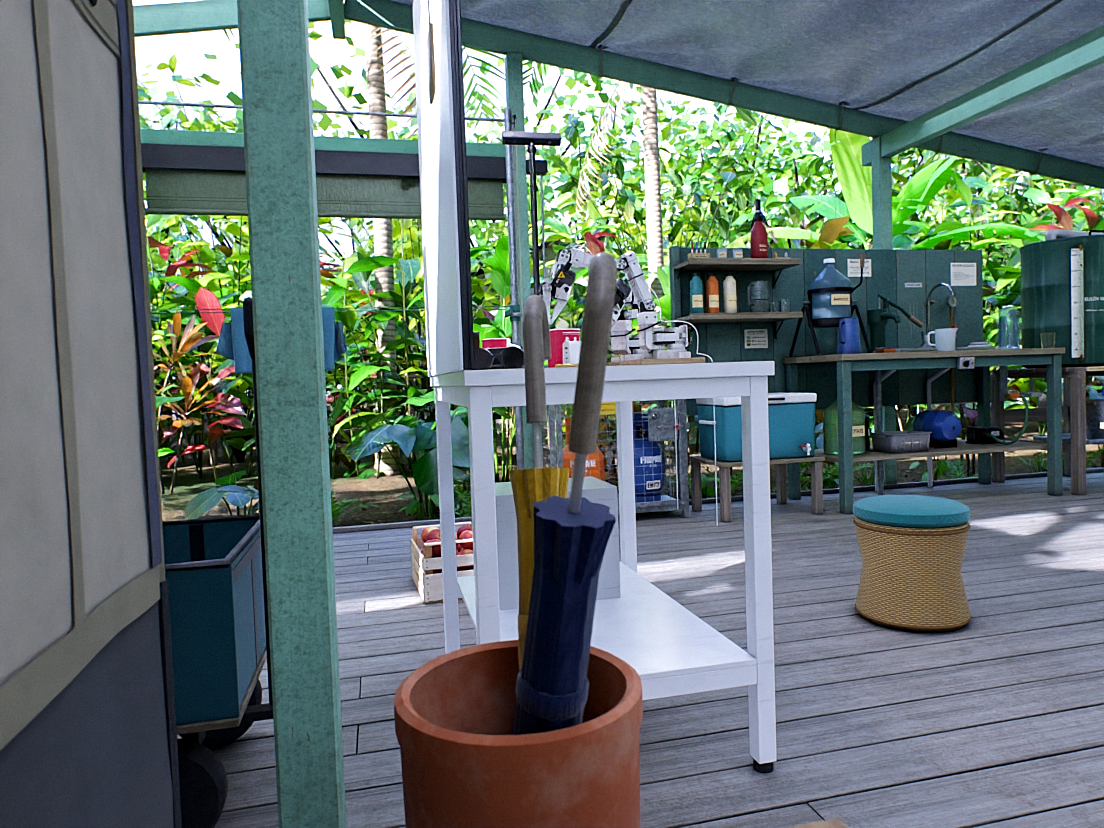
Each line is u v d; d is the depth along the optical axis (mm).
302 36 1045
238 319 3631
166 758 932
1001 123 4658
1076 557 2977
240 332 3630
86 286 763
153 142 3761
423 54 1755
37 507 621
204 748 1287
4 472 571
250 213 1034
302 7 1045
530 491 819
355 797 1416
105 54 848
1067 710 1678
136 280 902
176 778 950
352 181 4029
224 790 1276
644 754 1540
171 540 1655
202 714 1239
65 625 669
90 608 737
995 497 4394
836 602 2506
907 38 3709
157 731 904
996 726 1607
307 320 1056
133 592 848
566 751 635
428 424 6199
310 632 1070
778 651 2084
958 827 1261
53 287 677
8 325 589
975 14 3495
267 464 1049
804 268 4591
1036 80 3646
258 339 1041
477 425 1295
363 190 4044
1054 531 3451
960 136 4938
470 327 1277
